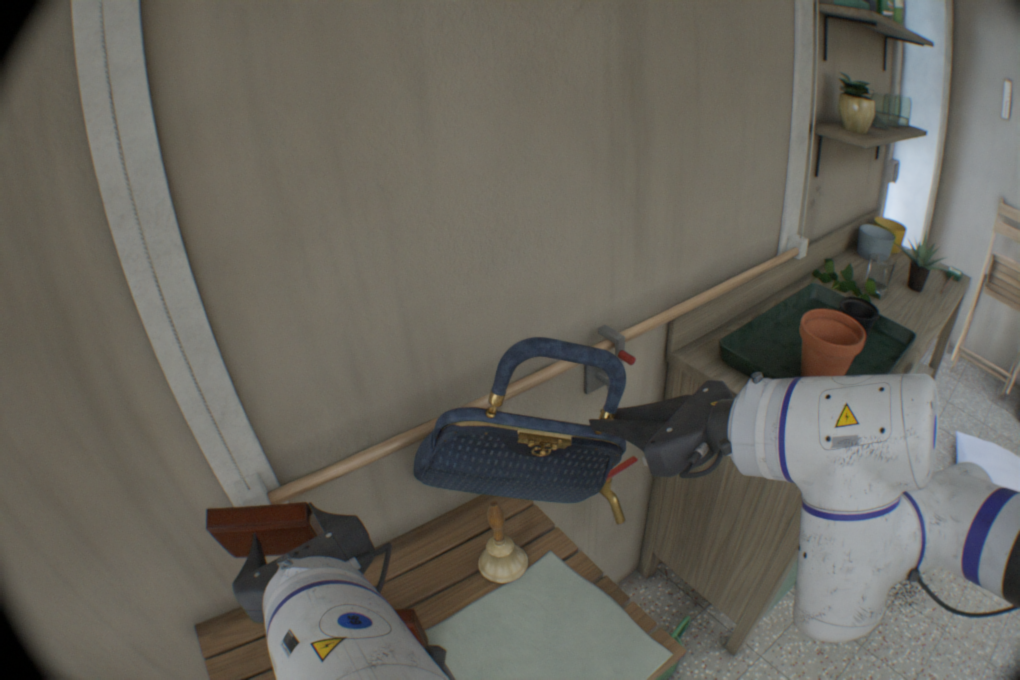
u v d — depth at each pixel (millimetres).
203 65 429
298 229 582
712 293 1051
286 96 504
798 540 960
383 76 560
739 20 849
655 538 1435
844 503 377
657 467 510
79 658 546
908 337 1052
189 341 537
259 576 388
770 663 1233
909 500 394
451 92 619
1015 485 1393
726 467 1094
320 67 511
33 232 370
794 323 1172
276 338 620
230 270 549
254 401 633
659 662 662
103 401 494
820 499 397
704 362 1077
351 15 501
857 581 367
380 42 537
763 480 1007
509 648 702
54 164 362
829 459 389
